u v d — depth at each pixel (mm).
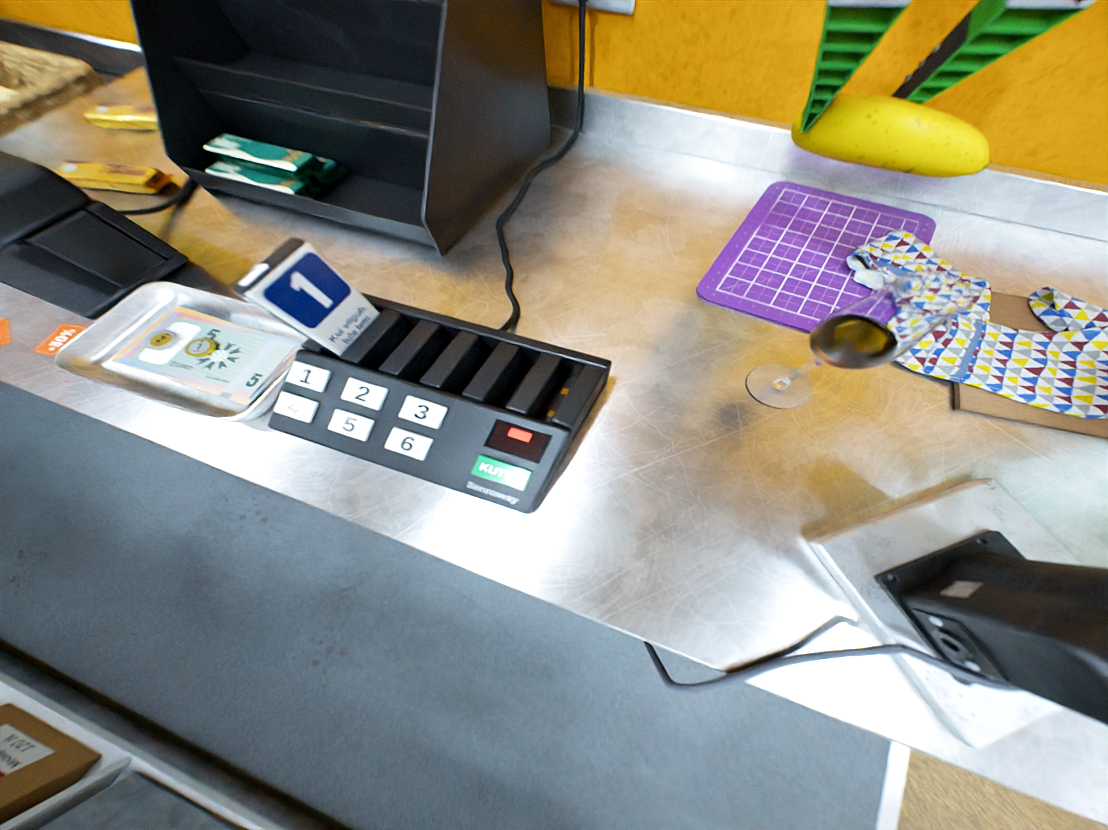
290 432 248
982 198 347
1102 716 137
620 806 839
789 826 825
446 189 302
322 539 1078
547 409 260
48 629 985
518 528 240
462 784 855
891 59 293
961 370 278
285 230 354
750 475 254
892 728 197
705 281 323
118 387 261
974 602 177
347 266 335
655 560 232
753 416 273
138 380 282
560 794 847
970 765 191
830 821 828
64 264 320
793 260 333
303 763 870
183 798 758
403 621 991
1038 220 348
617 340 301
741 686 931
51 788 717
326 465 257
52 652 963
